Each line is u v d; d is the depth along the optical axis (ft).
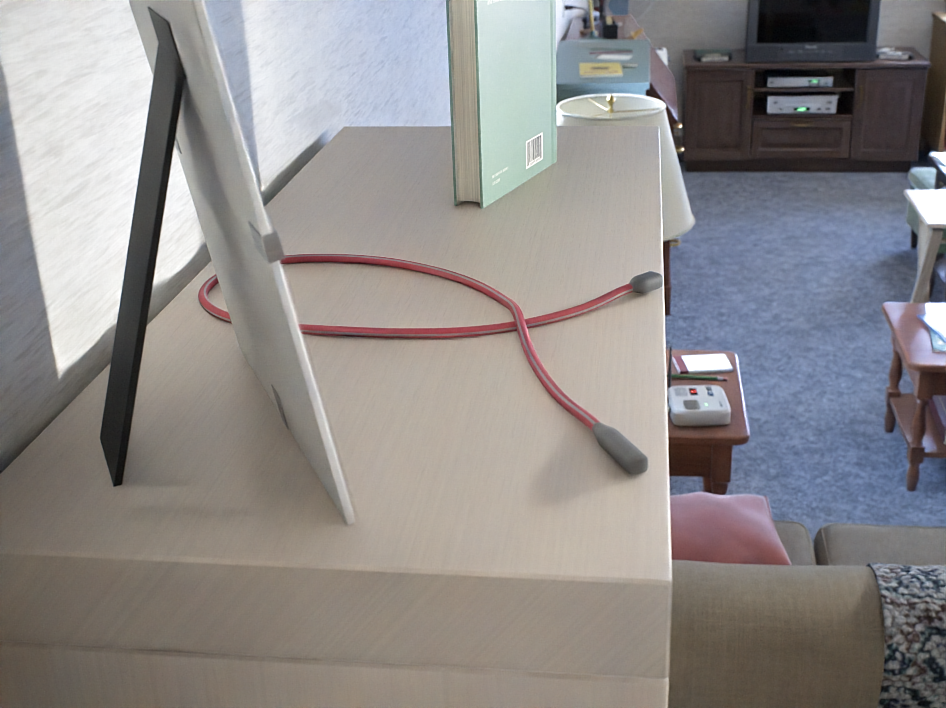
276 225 3.130
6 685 1.846
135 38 2.562
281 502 1.843
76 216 2.314
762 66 21.078
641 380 2.200
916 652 5.540
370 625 1.712
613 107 9.281
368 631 1.716
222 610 1.735
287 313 1.619
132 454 2.001
